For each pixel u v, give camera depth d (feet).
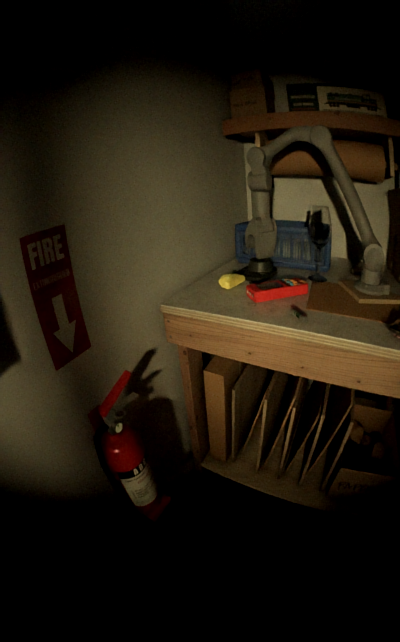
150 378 2.334
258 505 3.120
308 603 1.622
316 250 2.641
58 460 1.450
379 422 2.831
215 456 3.288
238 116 2.607
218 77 2.426
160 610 1.790
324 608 1.476
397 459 2.029
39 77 0.767
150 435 2.450
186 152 2.224
